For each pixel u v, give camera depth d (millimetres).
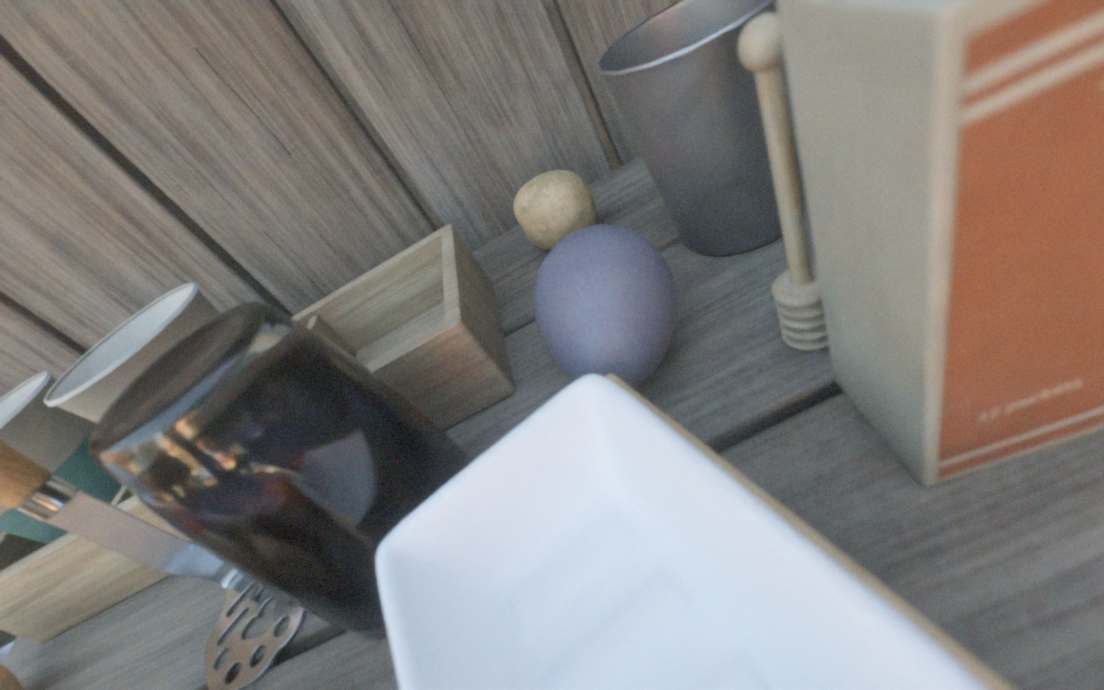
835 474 144
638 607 119
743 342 195
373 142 340
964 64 63
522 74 327
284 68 299
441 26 303
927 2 62
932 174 74
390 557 136
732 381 184
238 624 214
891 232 91
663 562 126
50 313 355
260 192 336
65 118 292
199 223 340
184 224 341
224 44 286
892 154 81
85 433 267
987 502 123
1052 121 70
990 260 84
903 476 135
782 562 91
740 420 171
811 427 157
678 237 270
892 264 96
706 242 234
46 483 171
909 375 110
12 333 358
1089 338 99
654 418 126
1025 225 80
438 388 225
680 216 232
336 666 176
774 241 228
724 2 215
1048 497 118
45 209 316
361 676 169
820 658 88
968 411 110
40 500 169
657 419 126
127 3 268
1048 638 102
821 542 100
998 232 80
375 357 313
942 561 119
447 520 141
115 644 244
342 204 352
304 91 308
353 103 1231
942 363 100
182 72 290
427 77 317
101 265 343
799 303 163
